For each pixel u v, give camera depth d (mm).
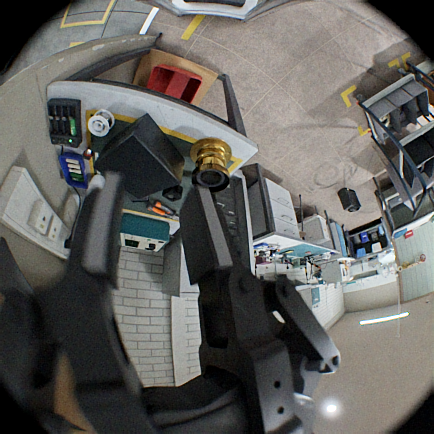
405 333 724
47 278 299
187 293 817
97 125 219
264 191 1326
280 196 1421
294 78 632
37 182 205
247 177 1681
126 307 971
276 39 389
